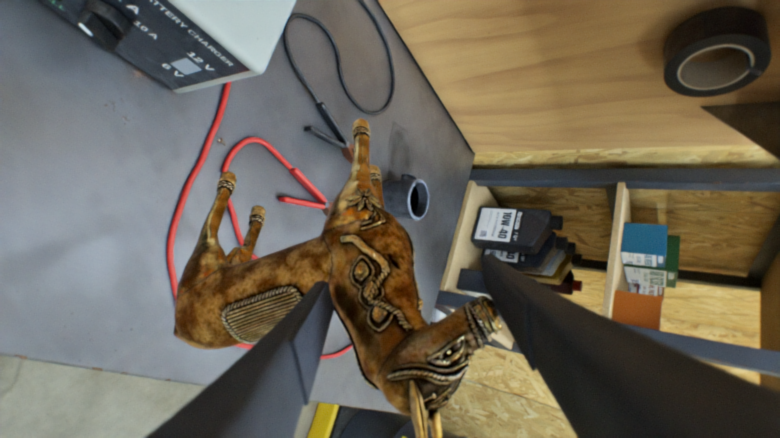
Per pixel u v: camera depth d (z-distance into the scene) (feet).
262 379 0.246
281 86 1.730
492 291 0.409
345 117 2.072
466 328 0.382
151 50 1.108
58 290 1.130
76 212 1.155
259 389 0.238
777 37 1.712
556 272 4.102
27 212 1.064
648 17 1.819
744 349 2.144
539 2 1.921
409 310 0.418
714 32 1.591
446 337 0.371
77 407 3.643
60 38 1.099
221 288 0.506
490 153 3.414
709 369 0.176
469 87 2.630
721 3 1.660
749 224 3.196
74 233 1.154
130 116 1.258
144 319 1.326
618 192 2.879
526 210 3.433
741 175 2.516
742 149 2.478
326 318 0.416
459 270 3.440
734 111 2.084
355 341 0.425
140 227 1.301
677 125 2.371
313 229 1.933
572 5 1.883
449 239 3.109
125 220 1.264
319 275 0.474
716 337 5.772
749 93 2.014
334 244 0.478
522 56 2.258
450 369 0.366
